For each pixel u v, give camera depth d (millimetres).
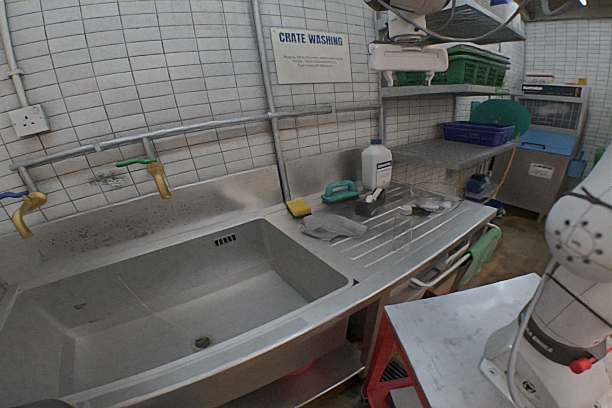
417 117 1294
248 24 680
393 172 1364
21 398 307
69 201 625
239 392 530
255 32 703
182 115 711
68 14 422
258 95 809
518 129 1352
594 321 171
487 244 672
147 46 571
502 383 257
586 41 1353
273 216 921
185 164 779
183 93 684
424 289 1023
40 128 492
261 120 854
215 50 672
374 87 1053
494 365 288
